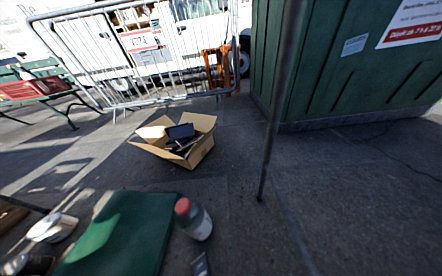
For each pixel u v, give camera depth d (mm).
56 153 1120
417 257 347
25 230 568
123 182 725
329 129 866
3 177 929
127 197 565
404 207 445
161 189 649
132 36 1116
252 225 463
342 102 739
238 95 1791
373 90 705
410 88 704
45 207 656
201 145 751
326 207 478
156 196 590
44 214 622
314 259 371
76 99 3566
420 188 488
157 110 1735
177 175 713
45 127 1799
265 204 518
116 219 502
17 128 1955
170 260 414
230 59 2445
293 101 738
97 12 1089
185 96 1505
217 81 1730
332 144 746
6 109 3854
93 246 431
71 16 1100
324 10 483
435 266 331
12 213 590
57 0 1815
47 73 1446
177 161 752
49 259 447
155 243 441
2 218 563
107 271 400
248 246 416
